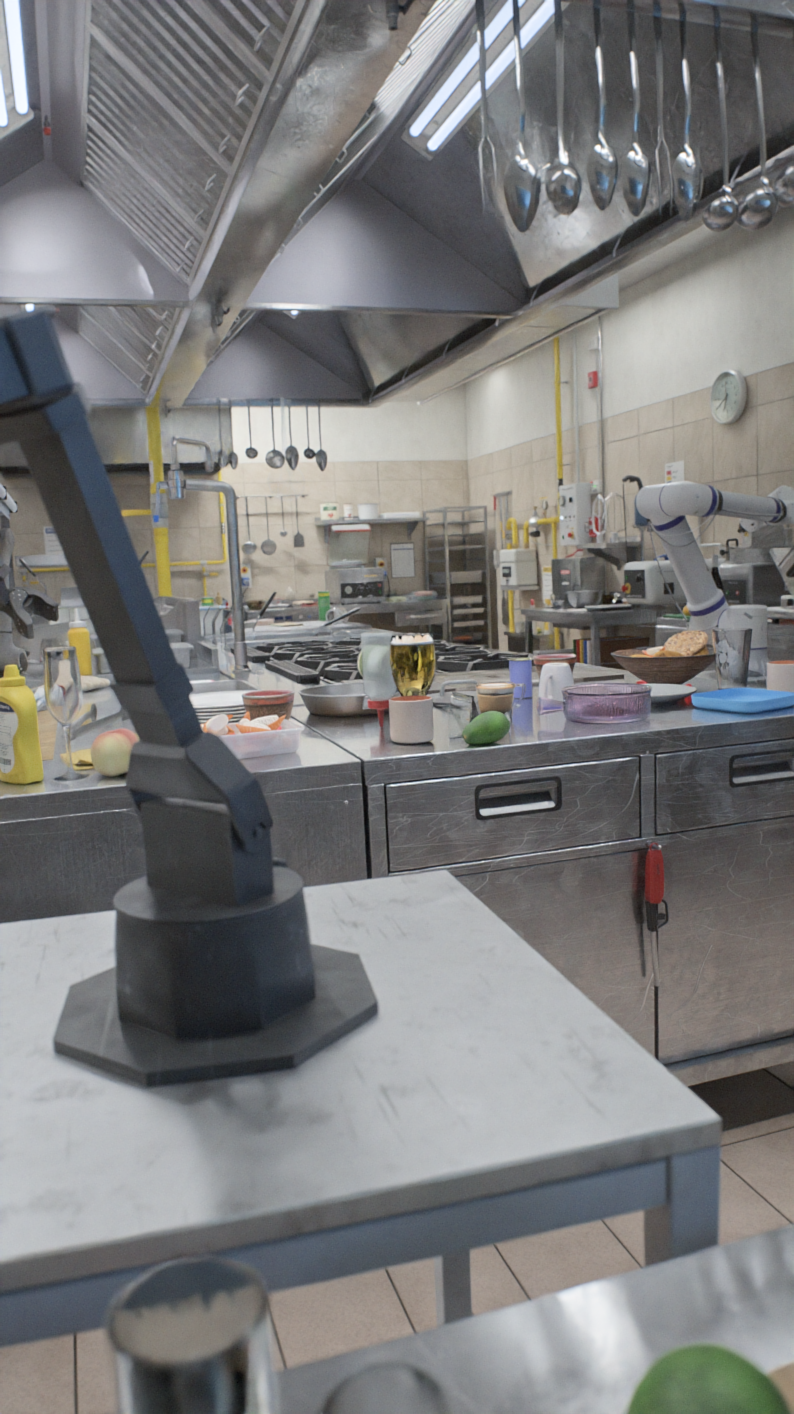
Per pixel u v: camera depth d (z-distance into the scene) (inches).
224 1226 17.83
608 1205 19.97
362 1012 25.38
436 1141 20.03
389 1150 19.78
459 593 378.46
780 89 88.75
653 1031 77.92
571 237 128.38
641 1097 21.30
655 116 100.30
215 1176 19.13
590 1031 24.45
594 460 283.95
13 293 130.16
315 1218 18.27
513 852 72.20
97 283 133.18
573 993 26.66
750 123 94.45
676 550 163.58
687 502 155.37
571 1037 24.19
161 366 180.37
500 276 147.38
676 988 79.15
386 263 144.74
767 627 175.77
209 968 24.15
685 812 76.29
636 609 242.57
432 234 146.30
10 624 115.99
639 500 163.16
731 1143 81.55
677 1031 79.67
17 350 19.36
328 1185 18.71
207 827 25.09
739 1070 80.78
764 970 81.63
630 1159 19.90
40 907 62.54
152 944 24.27
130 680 24.30
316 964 28.51
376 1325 63.23
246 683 103.59
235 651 130.46
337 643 177.09
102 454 294.89
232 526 128.22
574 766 72.91
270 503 353.05
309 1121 20.97
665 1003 79.00
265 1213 18.02
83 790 62.55
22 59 98.28
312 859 67.64
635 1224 71.93
